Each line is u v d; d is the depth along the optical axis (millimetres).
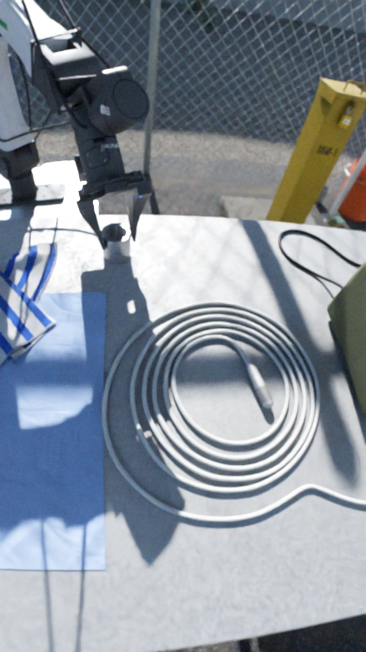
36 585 268
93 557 288
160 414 376
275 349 436
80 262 501
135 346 428
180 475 344
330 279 506
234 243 553
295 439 374
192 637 254
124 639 249
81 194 430
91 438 357
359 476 349
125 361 415
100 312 451
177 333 444
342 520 320
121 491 329
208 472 347
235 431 376
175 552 298
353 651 750
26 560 278
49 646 241
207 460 350
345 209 1885
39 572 274
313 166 1214
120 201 1768
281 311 480
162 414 381
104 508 318
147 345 423
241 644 752
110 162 372
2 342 406
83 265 498
